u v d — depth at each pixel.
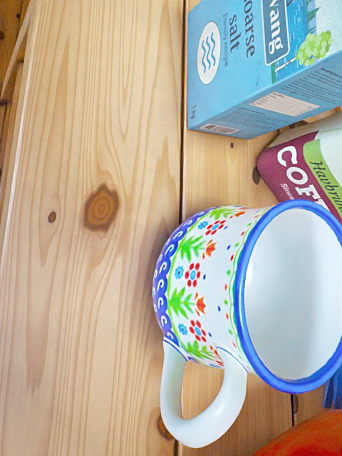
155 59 0.254
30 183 0.186
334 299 0.202
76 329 0.186
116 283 0.204
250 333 0.229
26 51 0.215
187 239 0.191
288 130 0.310
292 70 0.179
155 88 0.249
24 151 0.188
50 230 0.188
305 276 0.223
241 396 0.141
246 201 0.283
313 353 0.182
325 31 0.165
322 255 0.211
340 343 0.182
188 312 0.171
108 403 0.189
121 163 0.221
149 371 0.206
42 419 0.169
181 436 0.134
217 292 0.156
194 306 0.168
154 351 0.210
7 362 0.165
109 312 0.199
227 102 0.221
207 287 0.163
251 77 0.205
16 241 0.177
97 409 0.185
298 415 0.272
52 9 0.213
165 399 0.152
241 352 0.144
